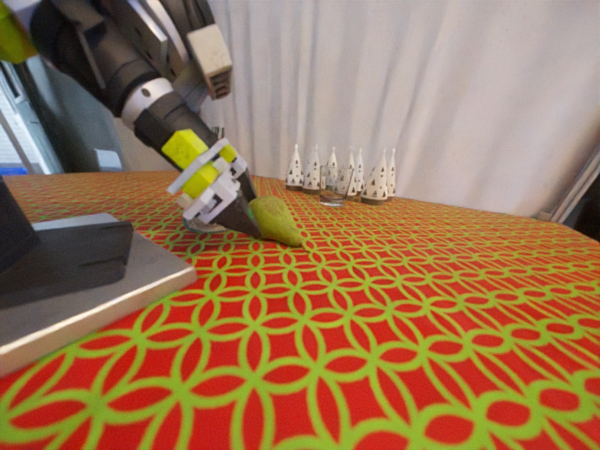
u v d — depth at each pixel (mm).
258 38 684
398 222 369
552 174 424
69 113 1801
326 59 589
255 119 809
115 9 156
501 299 174
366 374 107
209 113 958
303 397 96
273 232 242
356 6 509
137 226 279
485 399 99
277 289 169
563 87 379
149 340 119
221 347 117
